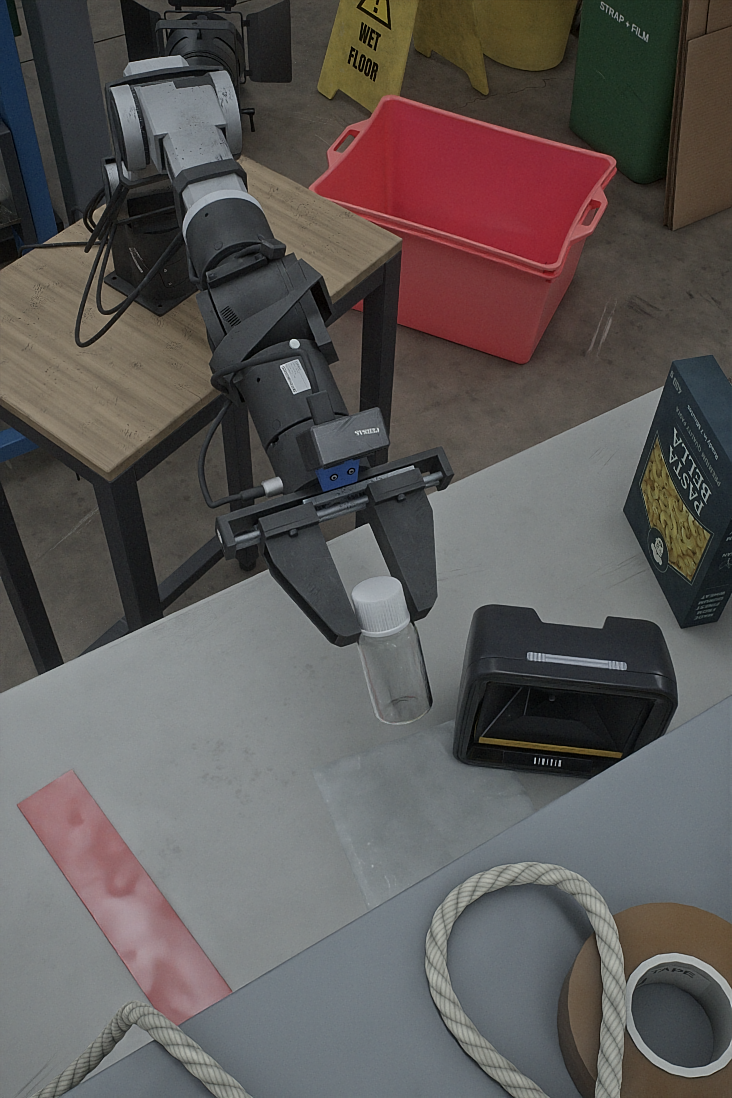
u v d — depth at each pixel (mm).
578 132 2971
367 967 455
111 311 951
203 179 797
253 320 716
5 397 1157
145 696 933
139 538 1212
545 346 2505
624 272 2663
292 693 939
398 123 2571
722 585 945
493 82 3126
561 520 1057
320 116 3004
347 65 2958
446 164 2586
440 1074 432
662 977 448
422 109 2522
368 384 1498
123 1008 461
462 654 966
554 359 2481
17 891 833
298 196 1369
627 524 1056
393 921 466
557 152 2457
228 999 446
